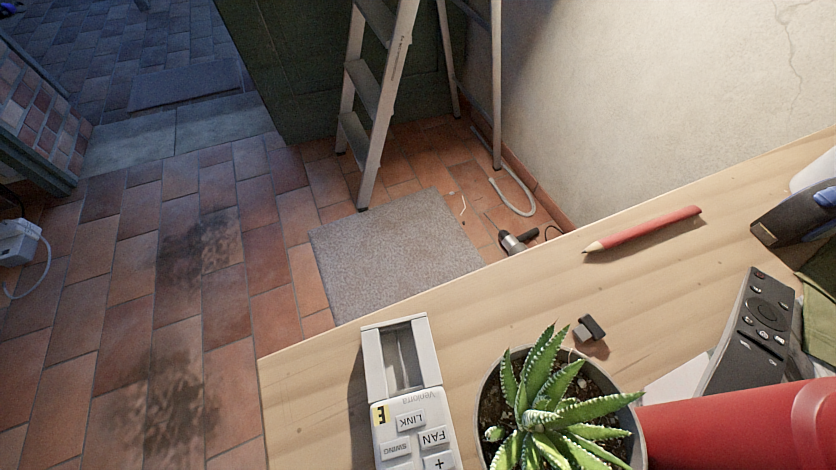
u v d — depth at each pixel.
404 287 1.142
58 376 0.974
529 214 1.315
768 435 0.101
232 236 1.269
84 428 0.898
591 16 0.857
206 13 2.440
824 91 0.517
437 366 0.234
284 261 1.205
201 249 1.232
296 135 1.528
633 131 0.856
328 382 0.242
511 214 1.334
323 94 1.407
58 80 1.913
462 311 0.274
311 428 0.225
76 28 2.293
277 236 1.270
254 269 1.185
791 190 0.347
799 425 0.095
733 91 0.627
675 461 0.137
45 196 1.385
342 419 0.228
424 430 0.209
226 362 0.998
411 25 0.844
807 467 0.090
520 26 1.125
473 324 0.268
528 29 1.093
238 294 1.128
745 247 0.312
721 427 0.119
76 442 0.879
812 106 0.535
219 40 2.195
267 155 1.542
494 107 1.168
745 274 0.295
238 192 1.402
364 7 0.992
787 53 0.541
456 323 0.268
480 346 0.258
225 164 1.501
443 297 0.282
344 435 0.223
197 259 1.209
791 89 0.551
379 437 0.206
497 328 0.266
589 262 0.302
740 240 0.317
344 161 1.514
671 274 0.295
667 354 0.254
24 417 0.912
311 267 1.190
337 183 1.434
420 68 1.462
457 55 1.453
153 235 1.270
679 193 0.352
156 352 1.015
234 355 1.010
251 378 0.972
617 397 0.125
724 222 0.329
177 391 0.951
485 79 1.455
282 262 1.202
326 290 1.135
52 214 1.329
